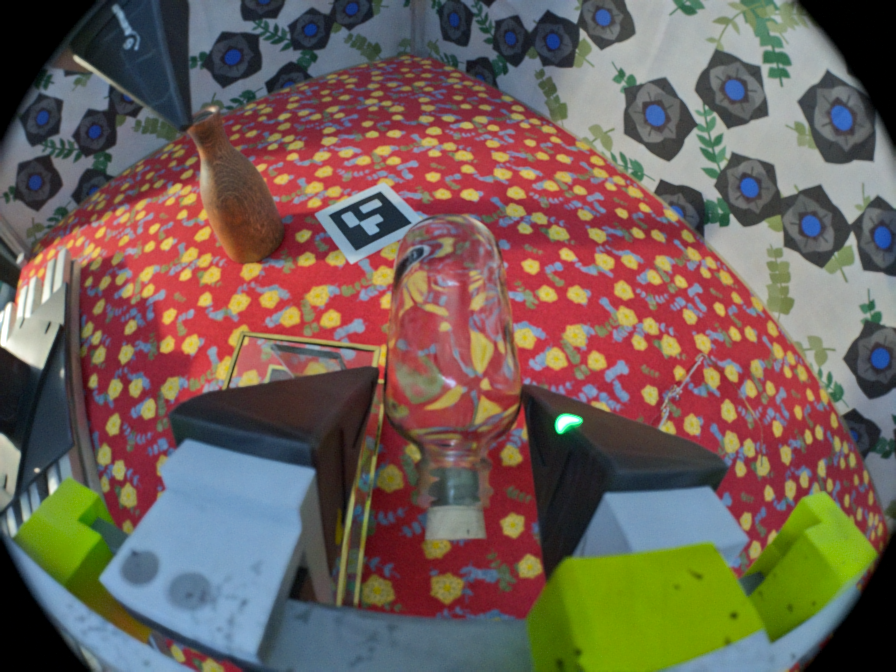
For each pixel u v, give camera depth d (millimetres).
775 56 167
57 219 349
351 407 69
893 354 176
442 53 550
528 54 419
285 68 474
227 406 52
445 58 553
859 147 140
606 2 274
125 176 401
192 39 325
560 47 371
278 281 309
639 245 357
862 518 200
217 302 296
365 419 88
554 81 418
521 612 197
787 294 297
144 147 405
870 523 193
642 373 285
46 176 285
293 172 385
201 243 329
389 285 312
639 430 67
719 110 262
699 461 51
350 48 513
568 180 400
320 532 51
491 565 213
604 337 299
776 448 252
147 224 345
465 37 483
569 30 342
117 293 295
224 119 463
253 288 304
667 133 335
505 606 199
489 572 210
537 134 448
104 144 343
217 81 413
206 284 305
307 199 361
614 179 412
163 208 358
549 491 72
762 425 264
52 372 199
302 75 505
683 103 293
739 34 183
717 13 185
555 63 396
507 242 343
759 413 270
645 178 400
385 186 374
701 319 317
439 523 80
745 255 329
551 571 61
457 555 215
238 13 339
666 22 239
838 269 222
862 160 144
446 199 368
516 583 207
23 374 176
